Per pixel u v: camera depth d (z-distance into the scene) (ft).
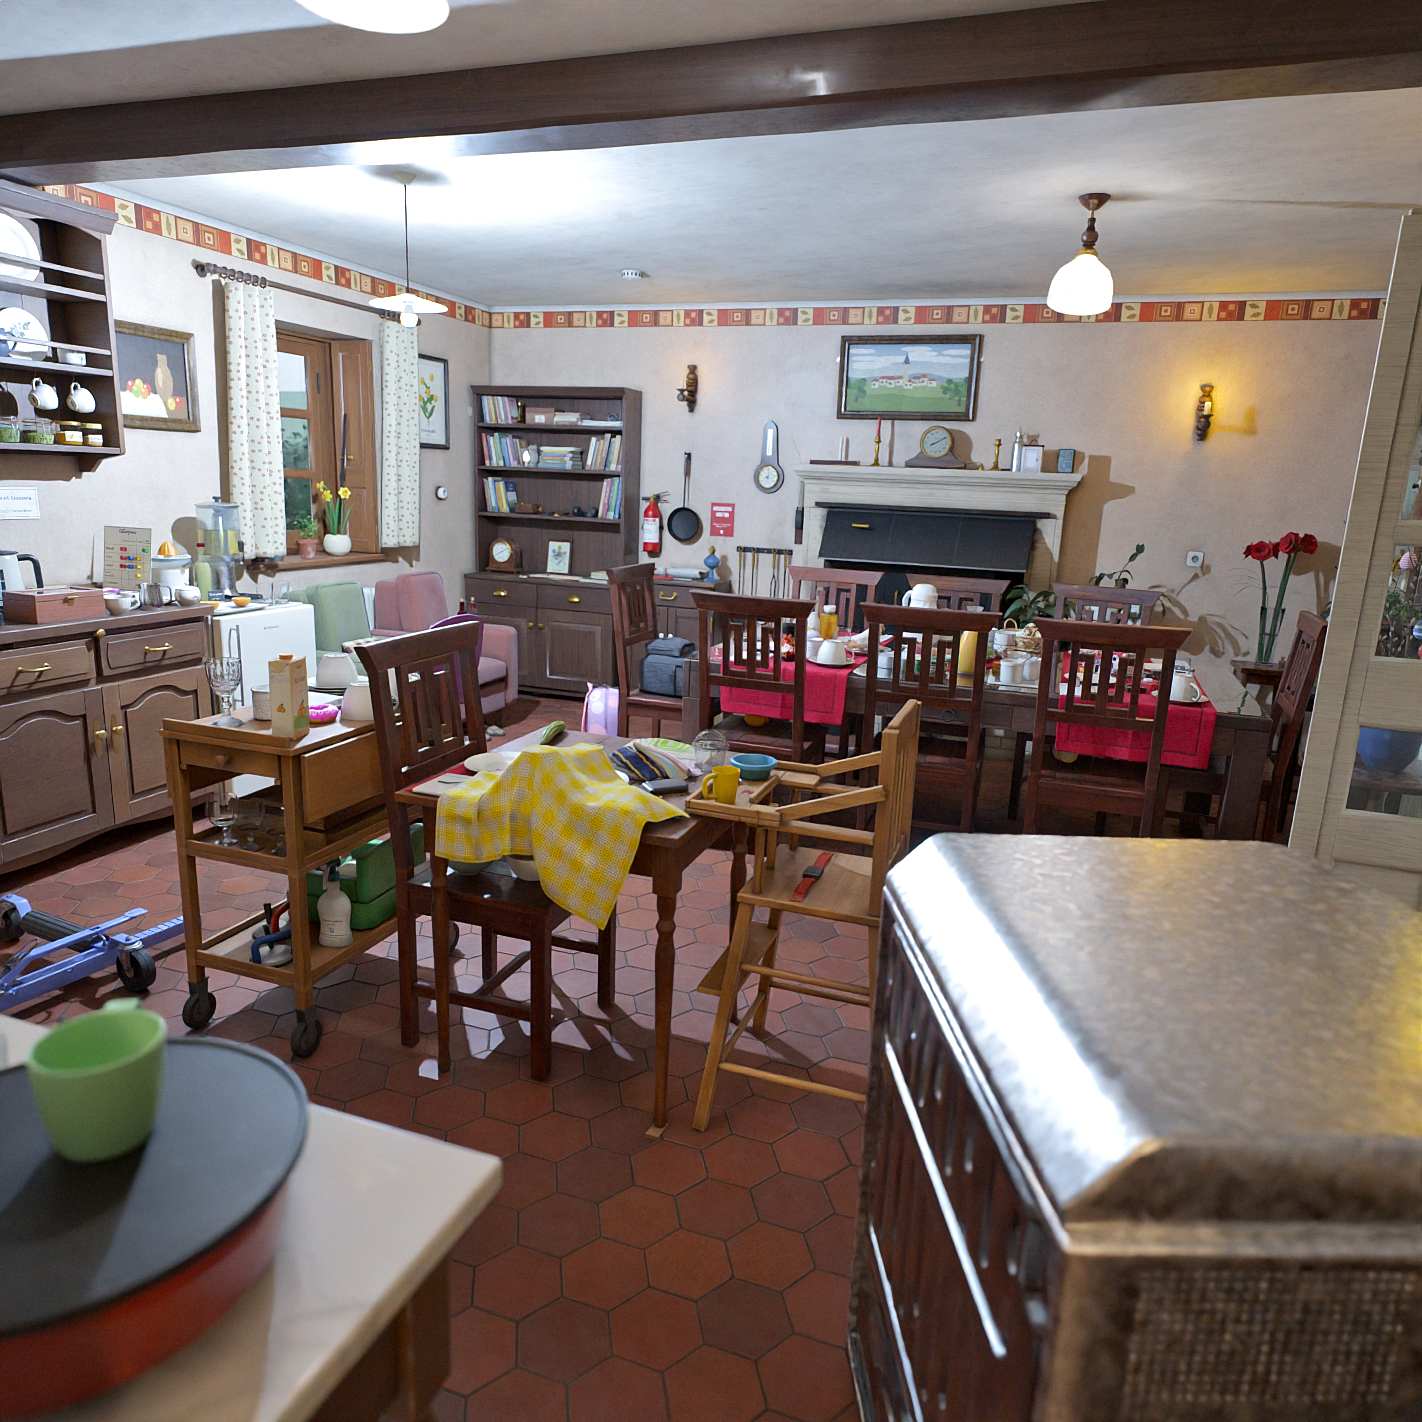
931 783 12.336
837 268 16.383
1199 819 13.786
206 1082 2.792
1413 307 7.957
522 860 8.503
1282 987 3.526
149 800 12.744
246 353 15.162
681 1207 6.846
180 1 7.761
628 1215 6.752
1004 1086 3.234
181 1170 2.444
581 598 20.960
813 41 7.843
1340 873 4.639
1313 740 8.814
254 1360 2.325
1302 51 6.829
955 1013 3.745
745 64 8.052
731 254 15.680
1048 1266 2.993
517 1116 7.736
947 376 18.867
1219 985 3.521
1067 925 3.957
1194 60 7.036
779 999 9.641
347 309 17.604
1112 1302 2.728
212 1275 2.289
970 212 12.744
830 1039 8.986
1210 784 12.522
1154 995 3.431
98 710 11.920
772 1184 7.106
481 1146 7.378
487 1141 7.436
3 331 11.572
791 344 19.723
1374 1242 2.750
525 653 21.702
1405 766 9.874
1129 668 13.203
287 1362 2.323
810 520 19.590
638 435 20.988
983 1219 3.442
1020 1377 3.044
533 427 21.047
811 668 12.998
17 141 10.589
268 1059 2.900
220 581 14.732
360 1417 2.737
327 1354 2.349
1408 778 9.698
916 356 18.979
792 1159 7.376
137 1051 2.658
